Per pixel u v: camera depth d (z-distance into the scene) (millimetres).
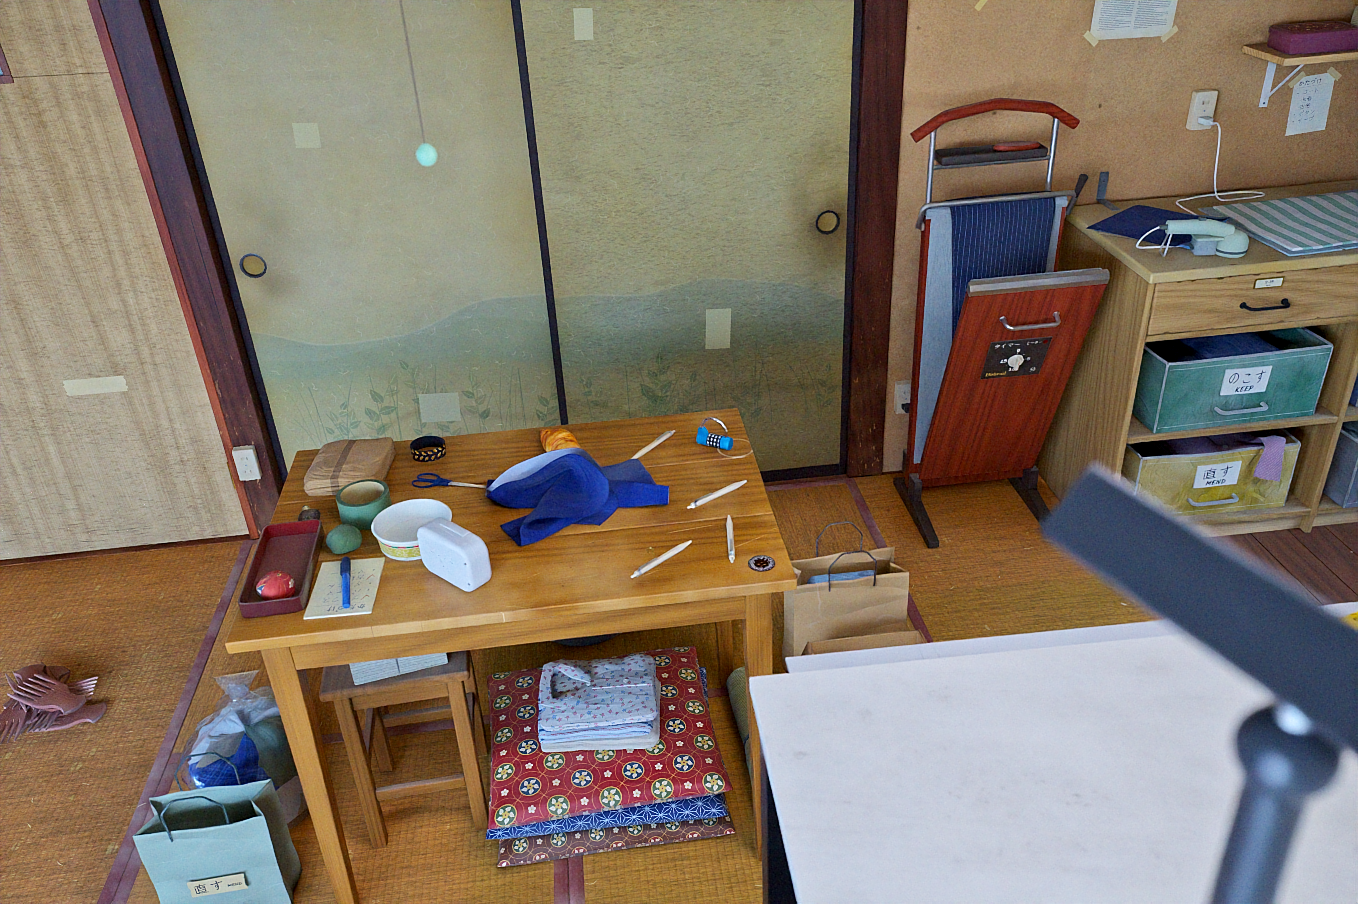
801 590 2401
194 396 3004
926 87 2811
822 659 1371
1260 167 3025
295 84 2681
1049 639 1384
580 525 1952
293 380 3058
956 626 2742
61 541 3178
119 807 2373
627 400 3167
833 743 1246
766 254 2995
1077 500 354
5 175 2673
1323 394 2876
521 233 2925
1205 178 3022
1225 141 2976
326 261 2903
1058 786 1179
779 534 1898
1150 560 329
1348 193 2917
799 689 1323
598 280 2977
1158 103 2903
